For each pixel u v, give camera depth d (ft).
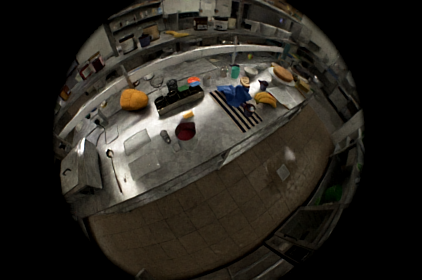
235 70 2.831
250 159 5.166
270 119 2.529
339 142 4.931
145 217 3.830
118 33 4.612
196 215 4.080
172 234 3.609
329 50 5.244
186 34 1.650
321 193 3.559
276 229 3.639
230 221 3.978
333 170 4.042
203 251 3.297
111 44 1.149
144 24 5.371
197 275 2.573
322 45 5.701
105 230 3.011
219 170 4.936
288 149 5.408
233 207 4.253
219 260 3.062
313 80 9.294
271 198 4.361
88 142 1.682
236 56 3.880
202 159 2.096
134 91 2.219
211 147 2.197
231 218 4.038
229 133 2.331
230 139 2.276
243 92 2.496
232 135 2.314
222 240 3.571
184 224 3.871
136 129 2.320
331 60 5.855
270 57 4.290
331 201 3.230
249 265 2.095
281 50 3.654
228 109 2.571
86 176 1.258
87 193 1.345
